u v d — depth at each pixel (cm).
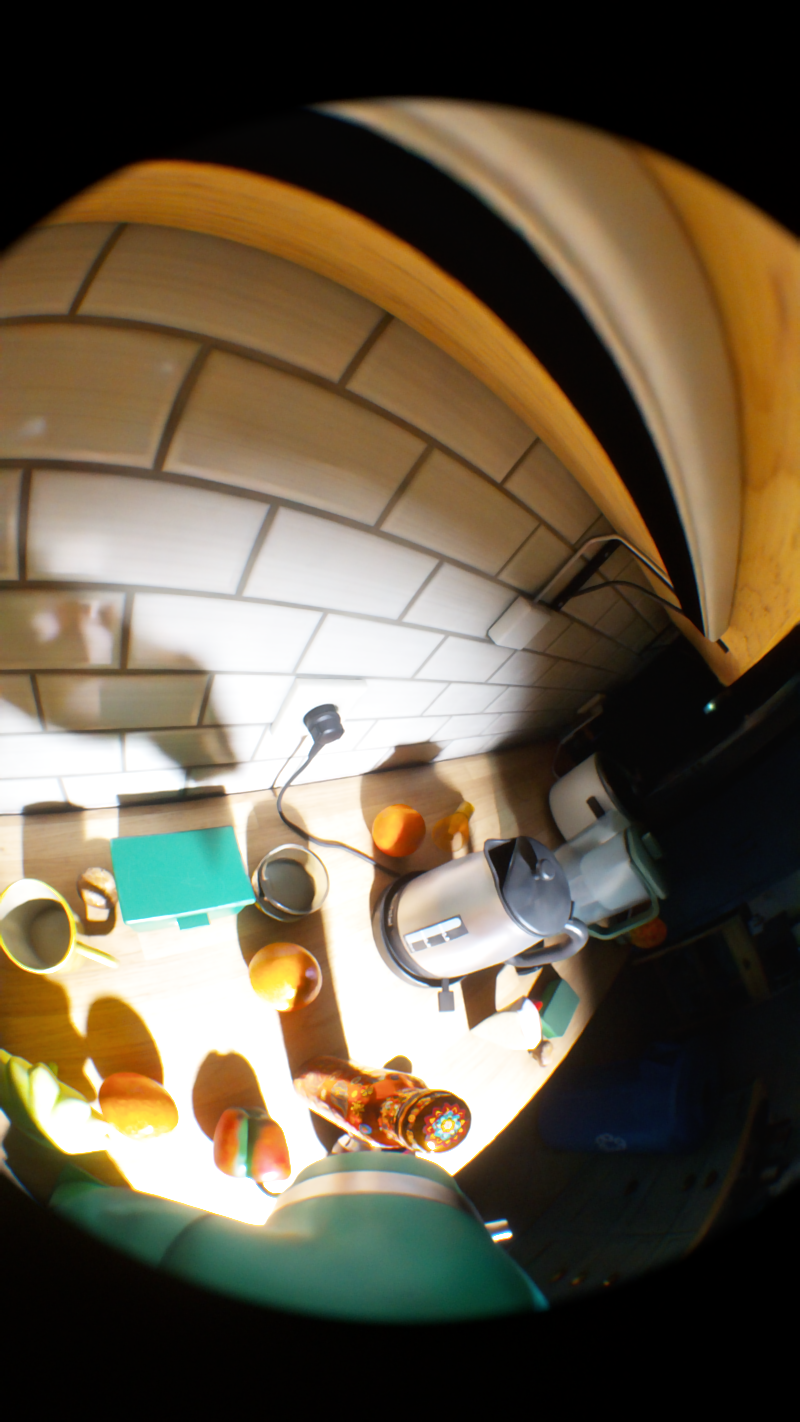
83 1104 8.9
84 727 24.2
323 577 25.9
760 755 159.7
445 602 34.8
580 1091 91.2
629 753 441.9
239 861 33.9
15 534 10.9
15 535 10.9
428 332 12.3
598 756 79.8
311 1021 31.8
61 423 8.5
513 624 39.7
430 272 5.8
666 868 48.4
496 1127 28.8
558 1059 40.9
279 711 36.4
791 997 111.3
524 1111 94.9
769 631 12.9
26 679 17.5
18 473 8.7
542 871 33.9
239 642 26.9
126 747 29.0
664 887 44.1
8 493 9.0
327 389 14.8
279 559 22.8
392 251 5.1
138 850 28.1
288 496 19.4
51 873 25.1
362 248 5.3
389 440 18.9
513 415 20.0
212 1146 15.2
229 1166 12.1
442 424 19.1
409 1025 36.8
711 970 161.9
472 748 78.8
